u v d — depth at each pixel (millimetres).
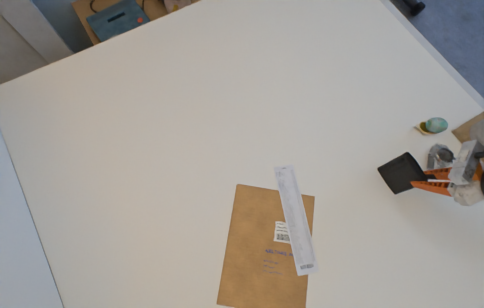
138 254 684
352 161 768
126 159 760
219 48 878
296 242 695
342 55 877
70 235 696
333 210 725
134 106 810
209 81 840
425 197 740
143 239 696
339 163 766
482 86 1747
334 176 754
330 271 679
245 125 797
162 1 1183
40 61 1176
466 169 502
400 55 881
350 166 763
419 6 1843
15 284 551
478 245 703
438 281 676
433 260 690
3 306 502
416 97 834
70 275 667
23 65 1153
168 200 727
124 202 724
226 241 697
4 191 662
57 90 823
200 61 862
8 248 581
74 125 789
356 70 861
